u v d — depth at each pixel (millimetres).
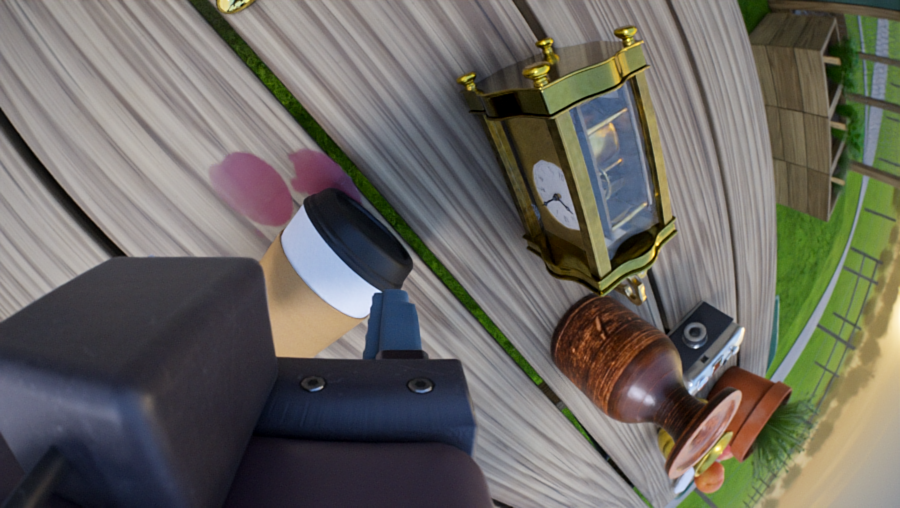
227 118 177
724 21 257
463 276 261
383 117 205
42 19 107
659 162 177
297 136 194
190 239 192
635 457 501
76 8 116
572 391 357
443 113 215
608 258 187
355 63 189
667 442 442
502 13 201
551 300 298
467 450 53
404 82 201
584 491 481
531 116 155
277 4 162
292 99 824
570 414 1660
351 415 53
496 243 260
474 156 232
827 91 941
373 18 181
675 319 383
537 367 323
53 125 135
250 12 159
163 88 157
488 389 312
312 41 176
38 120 129
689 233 336
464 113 219
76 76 132
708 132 298
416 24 190
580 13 216
